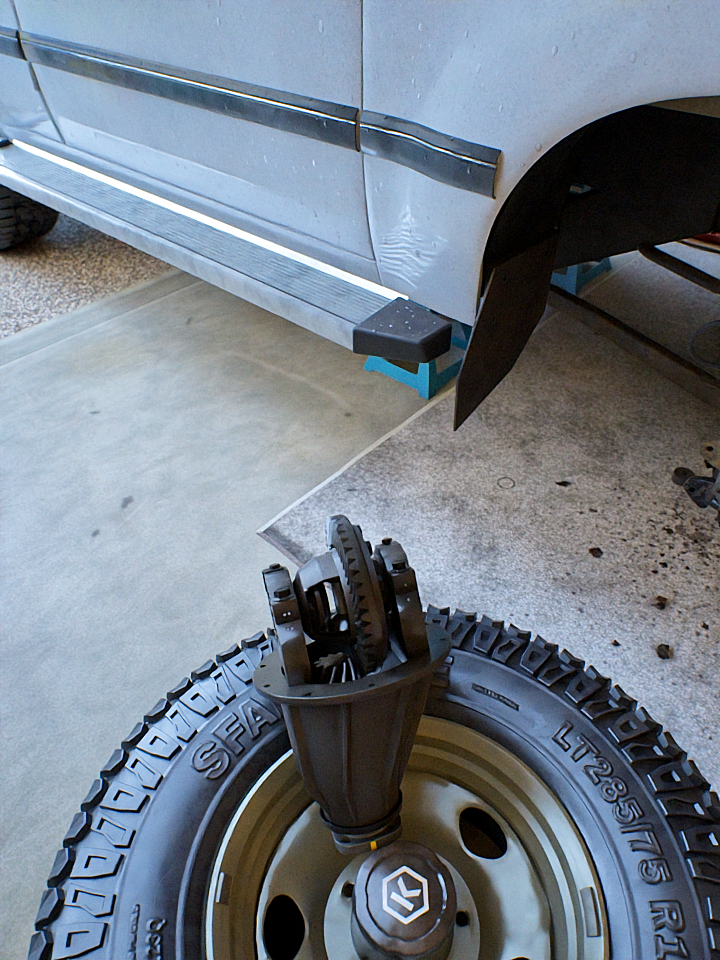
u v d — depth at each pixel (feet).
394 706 2.601
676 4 2.415
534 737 2.927
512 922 2.677
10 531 5.115
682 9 2.408
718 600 4.575
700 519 5.143
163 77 4.597
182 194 5.412
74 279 8.263
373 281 4.518
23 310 7.688
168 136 4.981
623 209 4.618
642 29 2.517
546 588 4.661
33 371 6.749
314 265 4.730
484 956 2.661
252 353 6.973
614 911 2.470
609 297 7.801
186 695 3.055
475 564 4.826
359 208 4.091
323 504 5.291
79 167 6.263
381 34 3.370
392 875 2.563
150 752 2.839
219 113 4.413
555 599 4.590
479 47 3.031
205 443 5.884
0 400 6.382
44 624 4.481
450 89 3.226
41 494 5.416
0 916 3.230
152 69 4.623
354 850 2.654
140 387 6.528
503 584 4.689
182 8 4.199
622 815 2.659
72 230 9.390
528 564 4.822
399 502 5.302
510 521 5.140
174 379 6.627
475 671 3.126
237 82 4.175
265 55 3.939
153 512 5.256
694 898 2.429
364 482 5.478
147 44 4.586
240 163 4.602
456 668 3.140
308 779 2.636
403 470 5.584
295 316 4.405
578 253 5.007
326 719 2.581
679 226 3.986
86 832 2.653
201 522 5.172
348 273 4.568
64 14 5.044
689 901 2.422
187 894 2.494
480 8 2.974
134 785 2.754
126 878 2.489
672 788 2.710
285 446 5.846
